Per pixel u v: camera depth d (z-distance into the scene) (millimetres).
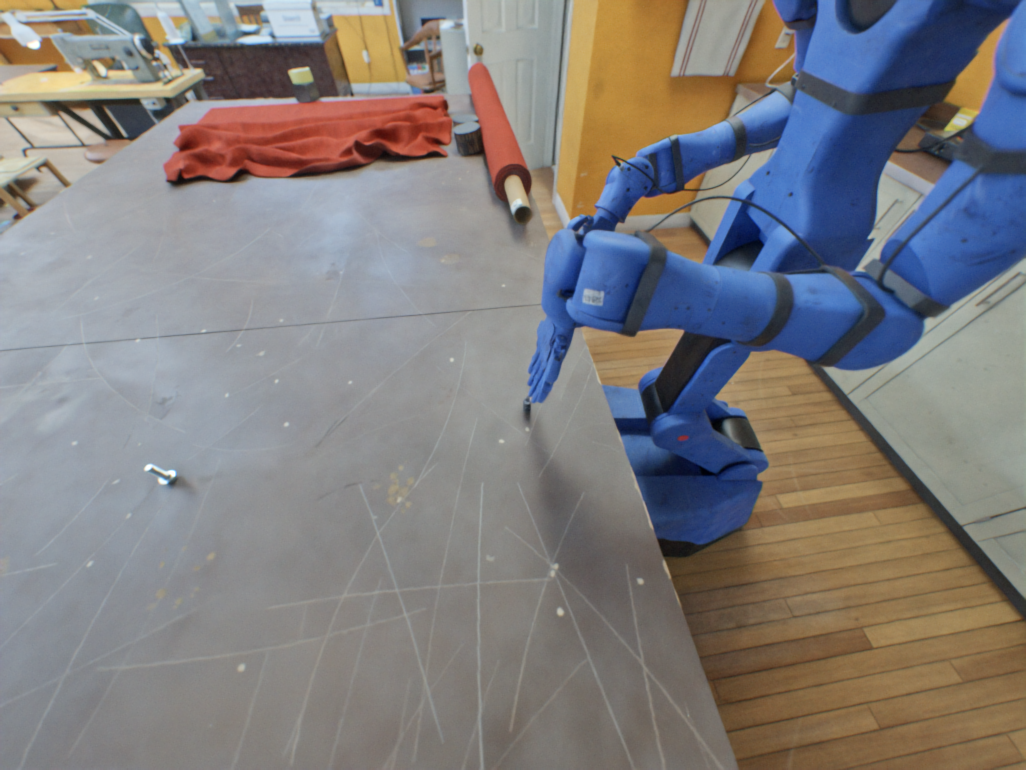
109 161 1441
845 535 1397
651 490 1116
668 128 2272
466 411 709
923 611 1242
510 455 651
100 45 2386
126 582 520
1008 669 1146
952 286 339
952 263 329
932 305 352
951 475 1339
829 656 1163
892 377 1495
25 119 4269
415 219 1175
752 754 1022
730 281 382
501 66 2730
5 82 2532
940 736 1049
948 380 1319
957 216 316
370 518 580
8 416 693
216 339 827
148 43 2446
